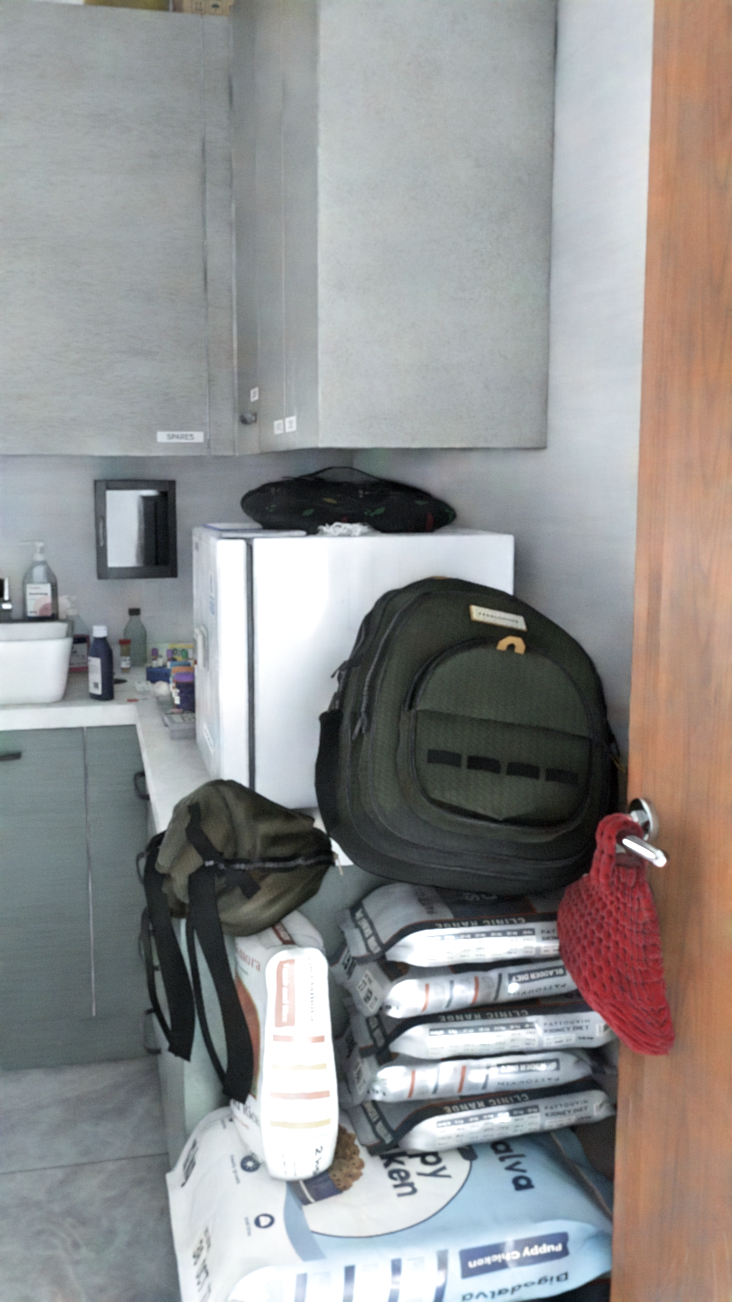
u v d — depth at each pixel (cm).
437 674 151.5
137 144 279.7
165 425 289.9
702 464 119.7
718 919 120.1
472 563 185.4
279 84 213.7
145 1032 291.8
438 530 202.1
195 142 282.5
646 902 124.9
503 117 185.4
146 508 326.0
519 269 189.3
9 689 269.8
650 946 125.1
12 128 273.3
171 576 320.6
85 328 282.8
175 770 212.3
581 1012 159.1
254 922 150.2
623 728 170.1
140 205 281.7
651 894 125.2
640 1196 138.0
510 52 184.3
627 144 163.3
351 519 188.2
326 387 185.1
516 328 190.5
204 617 199.9
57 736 271.3
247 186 258.0
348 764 157.1
